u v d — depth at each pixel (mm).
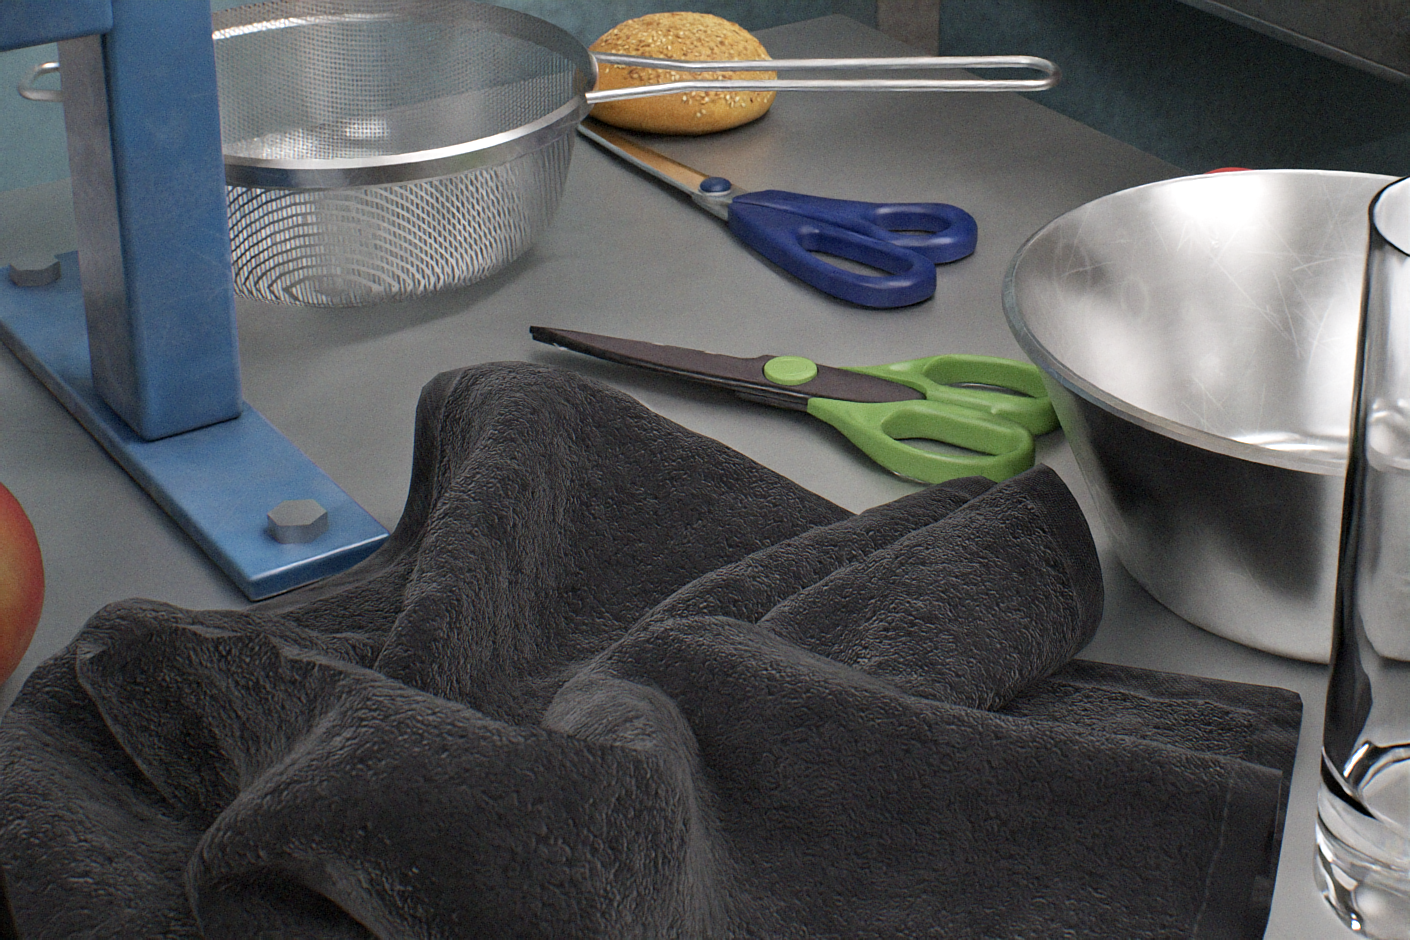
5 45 622
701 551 626
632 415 648
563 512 621
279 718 460
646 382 753
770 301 808
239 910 435
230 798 491
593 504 629
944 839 502
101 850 456
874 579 593
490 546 586
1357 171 1540
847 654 577
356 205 752
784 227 840
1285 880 542
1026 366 747
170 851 471
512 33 878
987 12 1312
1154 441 582
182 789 492
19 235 841
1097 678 605
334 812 423
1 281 788
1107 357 688
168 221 675
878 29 1168
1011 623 585
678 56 932
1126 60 1386
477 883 420
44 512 673
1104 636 630
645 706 486
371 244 842
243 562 637
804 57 1025
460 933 421
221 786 490
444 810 422
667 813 448
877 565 597
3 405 729
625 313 797
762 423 731
